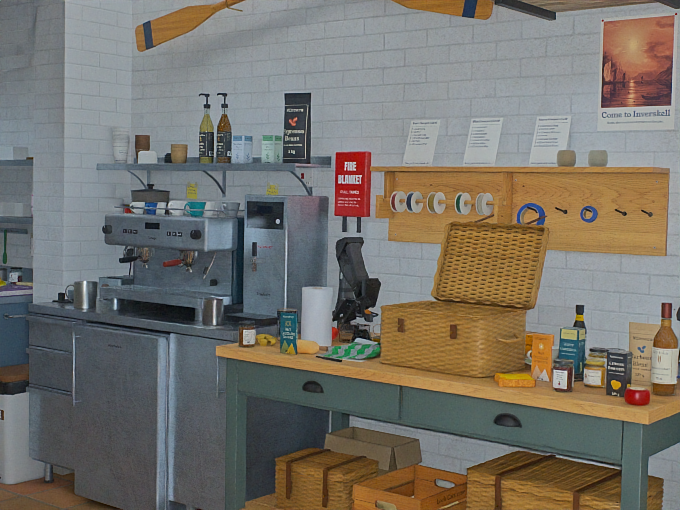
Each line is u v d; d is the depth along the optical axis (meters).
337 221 4.772
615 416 3.125
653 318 3.864
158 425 4.535
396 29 4.537
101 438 4.770
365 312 4.367
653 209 3.830
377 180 4.625
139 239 4.845
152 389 4.545
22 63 6.214
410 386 3.584
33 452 5.183
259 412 4.458
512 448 4.248
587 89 3.997
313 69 4.832
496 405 3.411
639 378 3.474
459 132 4.356
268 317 4.533
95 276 5.496
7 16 6.292
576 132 4.031
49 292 5.415
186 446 4.499
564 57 4.052
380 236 4.625
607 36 3.938
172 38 5.293
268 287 4.626
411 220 4.495
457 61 4.351
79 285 4.977
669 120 3.801
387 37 4.568
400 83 4.533
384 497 3.761
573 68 4.030
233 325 4.490
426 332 3.673
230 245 4.694
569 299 4.071
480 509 3.616
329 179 4.794
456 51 4.353
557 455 4.124
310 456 4.265
